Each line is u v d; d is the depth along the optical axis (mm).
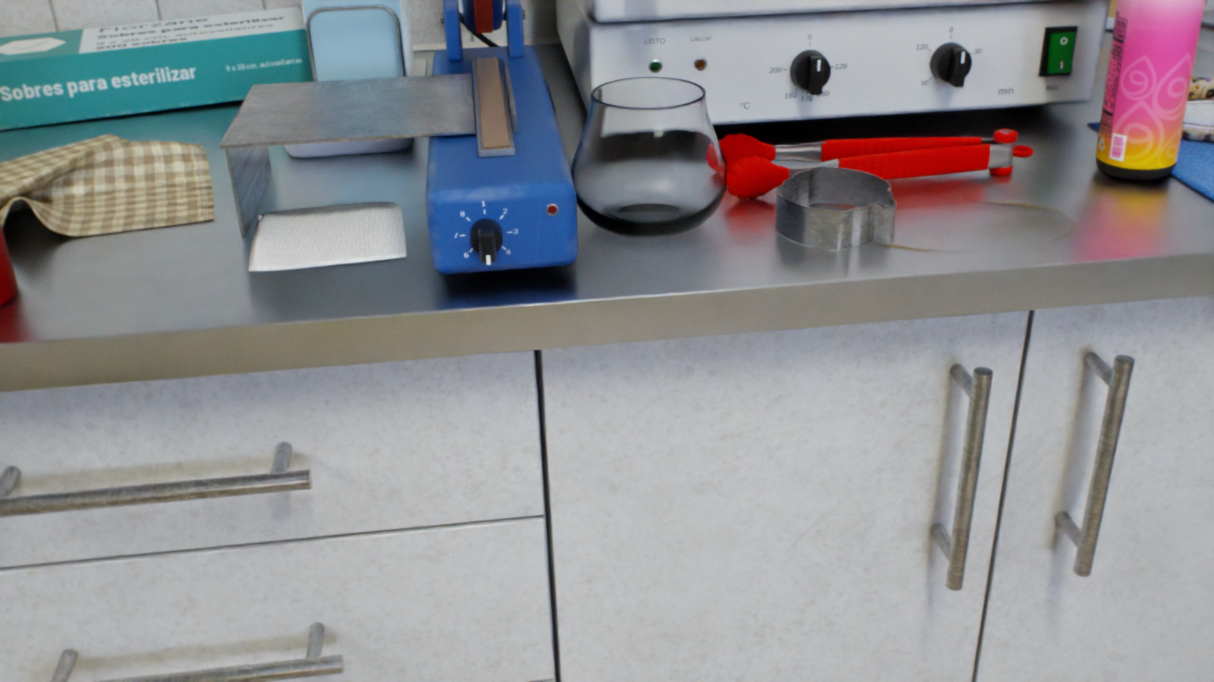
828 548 818
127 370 640
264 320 643
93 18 1128
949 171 815
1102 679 918
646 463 764
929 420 780
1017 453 803
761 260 704
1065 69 898
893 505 809
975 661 898
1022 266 690
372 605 786
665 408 747
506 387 724
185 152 850
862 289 681
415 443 733
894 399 768
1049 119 943
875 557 828
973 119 946
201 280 692
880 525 815
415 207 793
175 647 779
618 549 793
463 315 653
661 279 682
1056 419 794
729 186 787
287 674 747
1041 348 766
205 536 743
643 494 775
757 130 930
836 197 781
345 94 806
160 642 776
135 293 678
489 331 660
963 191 801
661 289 670
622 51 855
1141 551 861
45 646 764
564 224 664
